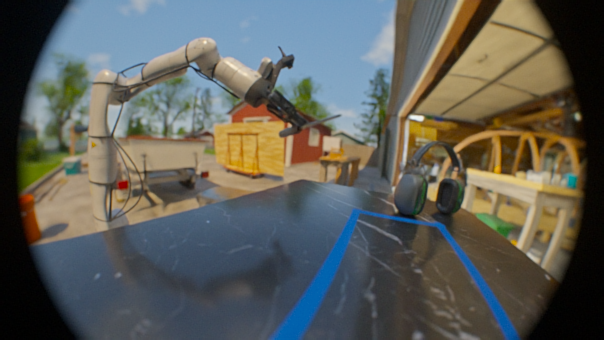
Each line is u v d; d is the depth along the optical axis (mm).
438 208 376
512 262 102
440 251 188
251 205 362
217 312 94
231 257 174
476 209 1609
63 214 552
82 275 50
